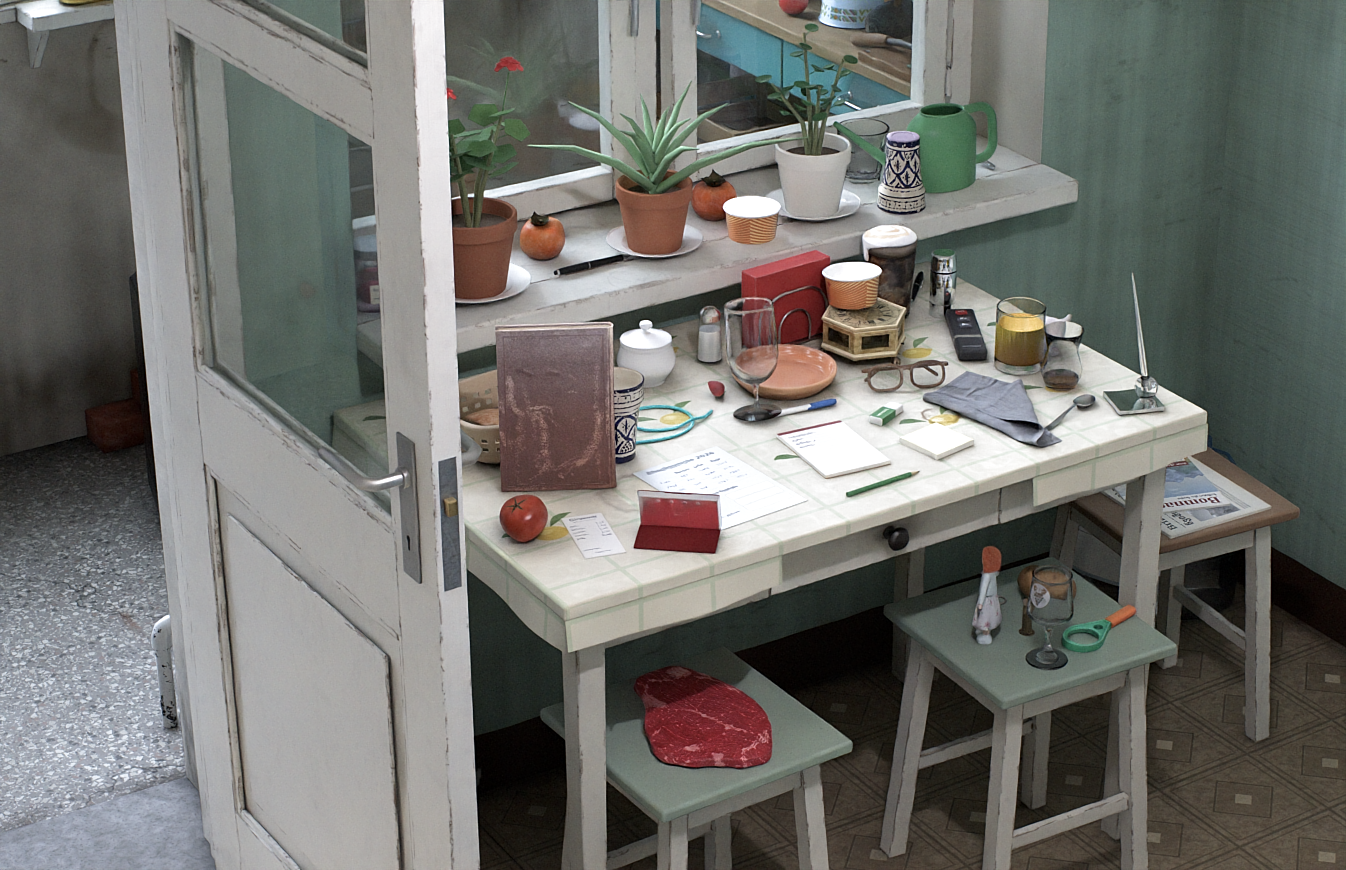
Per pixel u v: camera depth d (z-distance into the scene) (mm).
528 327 3615
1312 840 4224
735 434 3861
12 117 5278
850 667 4729
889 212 4318
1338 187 4522
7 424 5521
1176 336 4862
